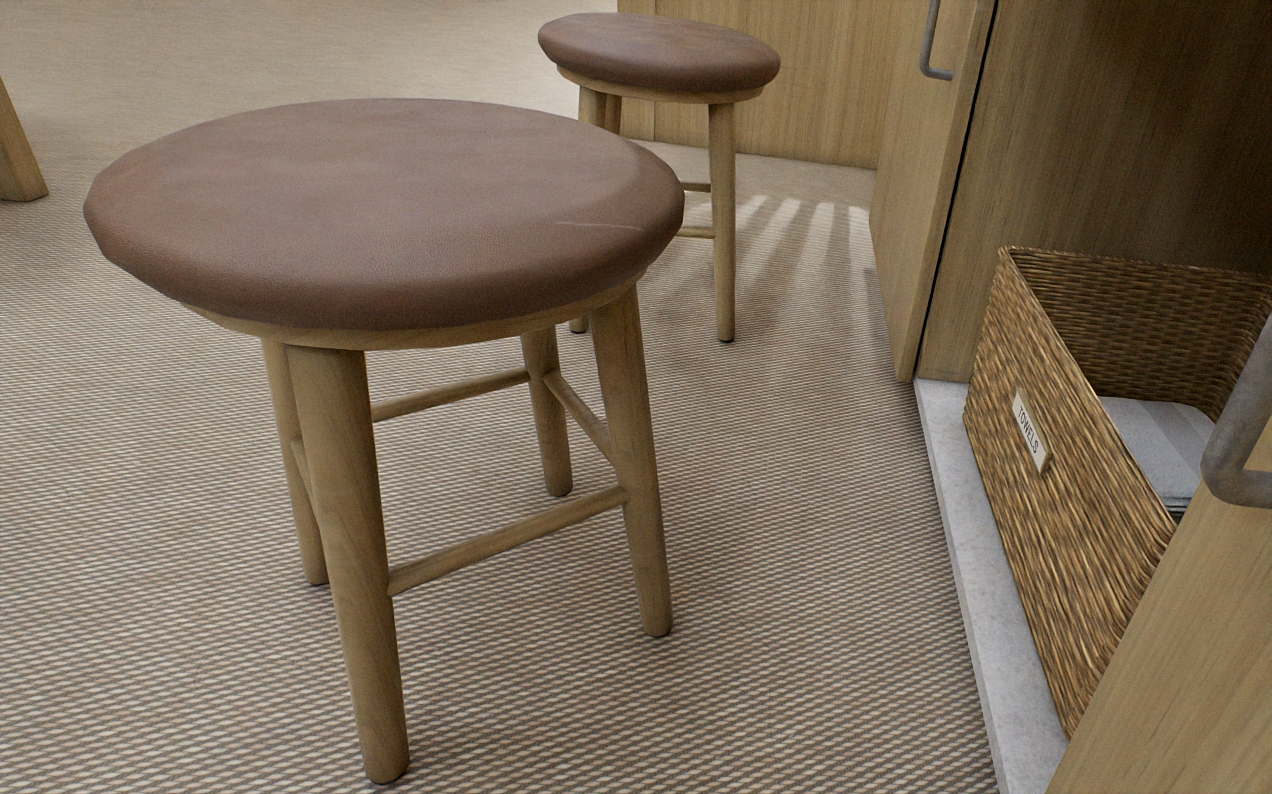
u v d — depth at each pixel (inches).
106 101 62.28
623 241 15.81
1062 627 20.44
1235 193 30.95
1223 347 31.40
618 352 19.19
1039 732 20.10
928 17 29.03
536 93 84.03
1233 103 29.05
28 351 33.20
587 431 23.90
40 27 78.96
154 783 19.17
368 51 90.03
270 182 14.55
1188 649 10.35
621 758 21.35
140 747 19.85
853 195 68.40
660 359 39.85
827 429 36.49
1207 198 31.03
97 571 24.21
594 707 22.56
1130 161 30.11
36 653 21.63
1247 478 8.07
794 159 75.72
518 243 14.34
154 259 12.73
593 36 33.60
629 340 19.20
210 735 20.36
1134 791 11.34
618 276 16.01
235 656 22.38
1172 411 30.17
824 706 23.64
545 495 29.96
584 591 26.18
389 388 34.49
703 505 30.72
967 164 29.97
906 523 31.48
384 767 19.52
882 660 25.43
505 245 14.19
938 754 22.78
